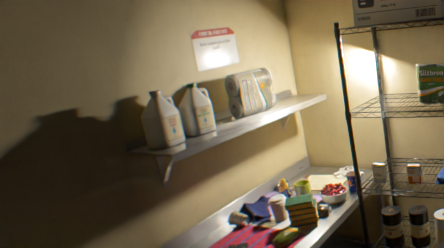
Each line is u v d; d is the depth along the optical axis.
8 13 1.016
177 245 1.469
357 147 2.337
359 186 1.845
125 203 1.291
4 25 1.008
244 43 1.936
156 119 1.265
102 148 1.225
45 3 1.089
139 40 1.364
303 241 1.533
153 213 1.393
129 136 1.317
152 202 1.392
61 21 1.123
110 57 1.259
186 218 1.539
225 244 1.529
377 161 2.314
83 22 1.179
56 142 1.102
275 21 2.191
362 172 2.183
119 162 1.278
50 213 1.086
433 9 1.605
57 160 1.104
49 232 1.083
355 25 1.705
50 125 1.090
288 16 2.284
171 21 1.502
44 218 1.073
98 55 1.221
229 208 1.765
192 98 1.435
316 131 2.409
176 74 1.525
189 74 1.591
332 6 2.174
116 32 1.280
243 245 1.485
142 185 1.357
